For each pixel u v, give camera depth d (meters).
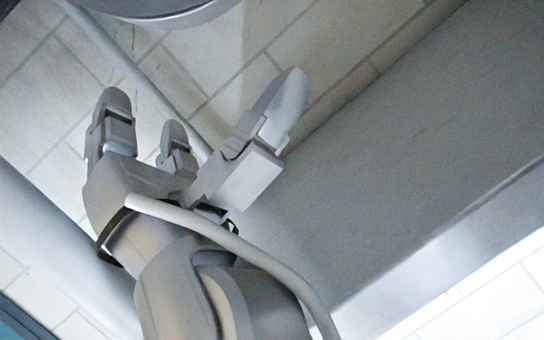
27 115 0.788
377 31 0.741
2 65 0.761
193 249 0.117
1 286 0.900
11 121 0.792
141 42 0.748
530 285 0.895
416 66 0.547
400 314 0.181
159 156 0.243
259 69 0.762
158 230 0.131
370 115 0.498
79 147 0.807
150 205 0.125
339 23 0.737
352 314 0.181
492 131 0.210
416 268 0.174
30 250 0.210
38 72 0.764
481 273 0.888
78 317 0.924
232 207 0.157
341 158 0.419
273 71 0.763
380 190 0.259
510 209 0.166
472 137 0.222
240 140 0.137
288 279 0.118
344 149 0.445
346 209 0.277
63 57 0.756
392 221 0.209
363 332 0.184
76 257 0.219
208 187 0.140
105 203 0.142
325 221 0.289
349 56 0.754
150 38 0.746
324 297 0.195
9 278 0.894
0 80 0.769
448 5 0.728
